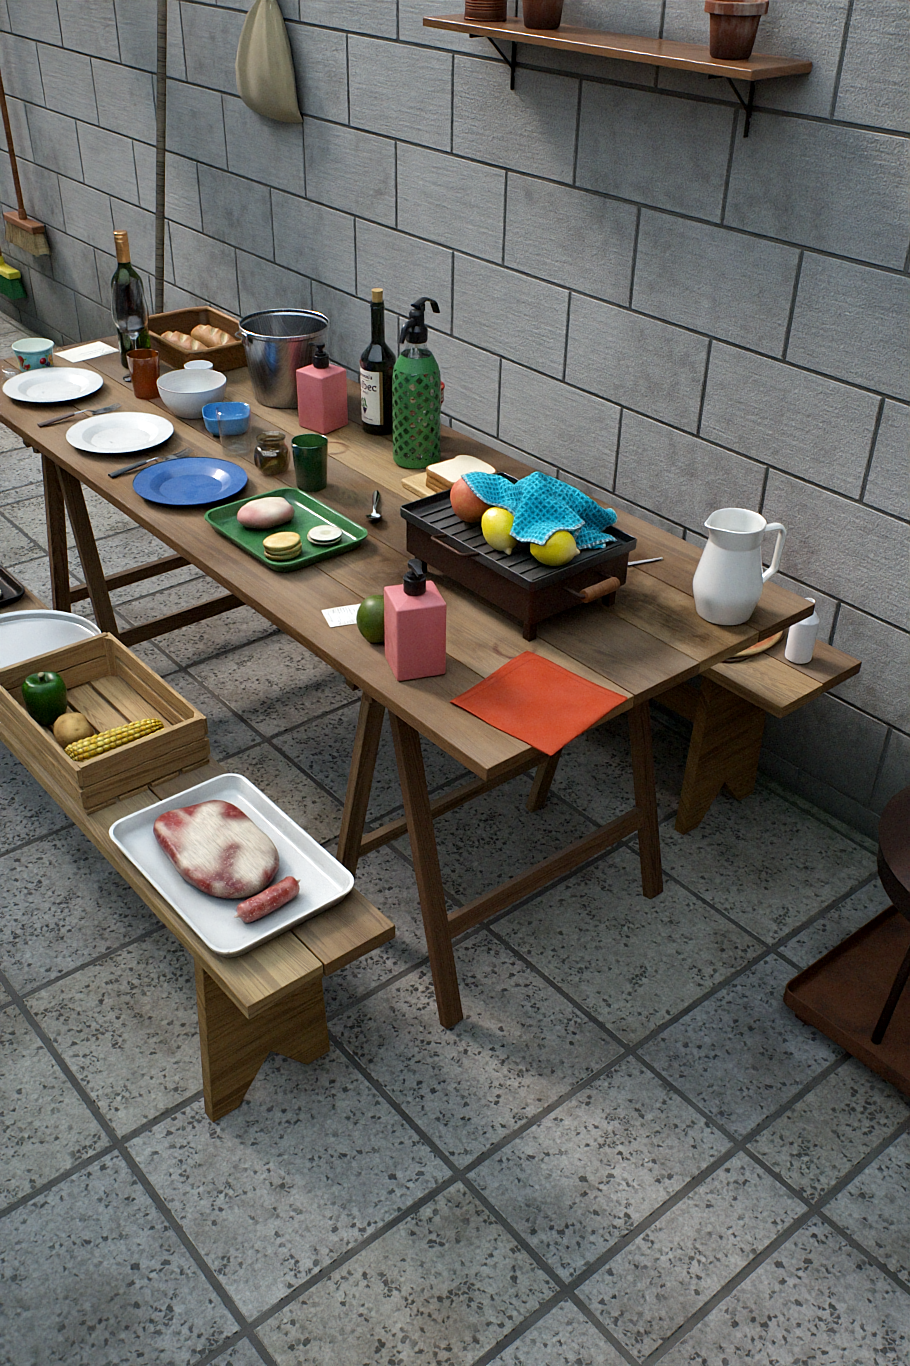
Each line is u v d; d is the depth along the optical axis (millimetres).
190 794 2102
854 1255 1944
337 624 2047
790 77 2286
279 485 2488
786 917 2550
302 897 1932
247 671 3273
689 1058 2250
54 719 2268
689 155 2512
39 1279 1892
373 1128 2117
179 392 2700
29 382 2899
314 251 3631
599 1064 2236
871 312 2319
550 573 1977
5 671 2271
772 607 2117
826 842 2745
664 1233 1969
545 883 2367
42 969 2404
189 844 1976
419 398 2473
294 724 3079
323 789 2874
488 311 3137
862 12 2144
